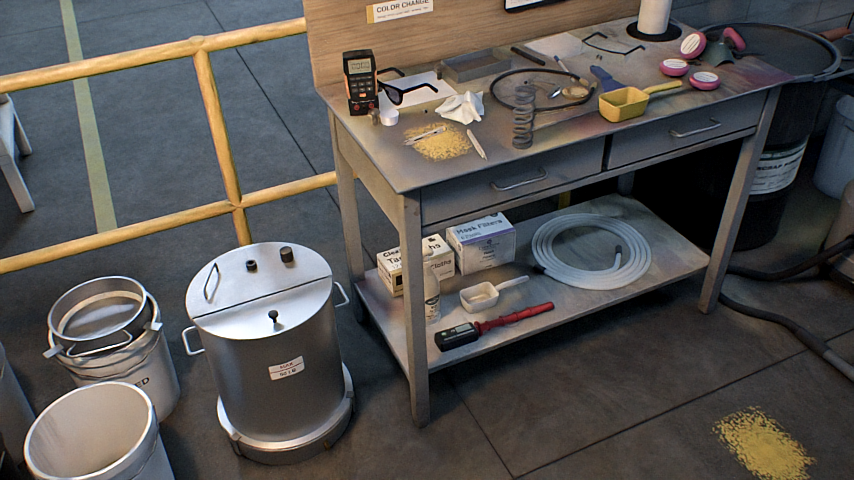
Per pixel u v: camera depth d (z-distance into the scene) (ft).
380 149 5.696
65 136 12.187
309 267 6.485
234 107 12.800
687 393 7.372
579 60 6.868
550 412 7.247
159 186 10.841
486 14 6.909
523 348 7.951
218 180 10.912
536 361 7.793
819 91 7.931
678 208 9.249
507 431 7.084
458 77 6.518
